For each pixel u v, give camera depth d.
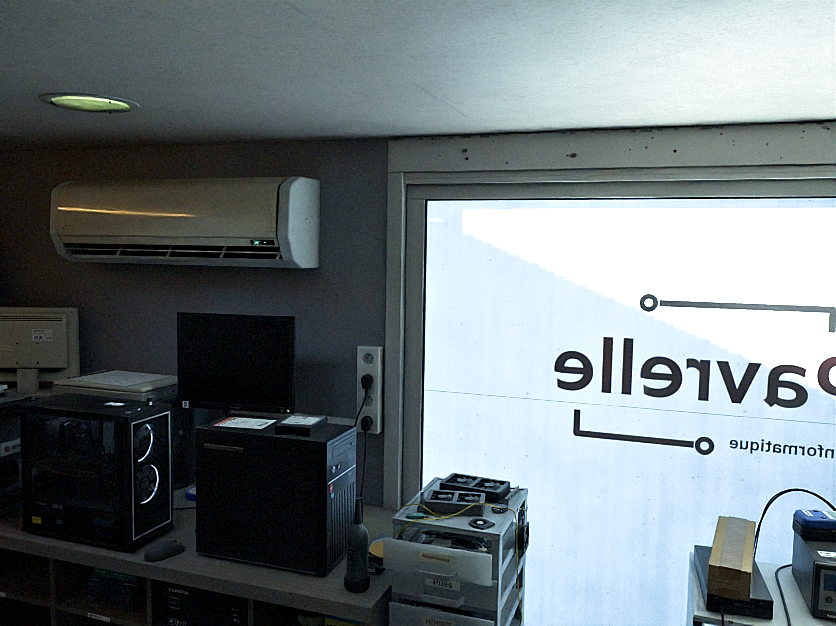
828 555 1.777
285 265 2.398
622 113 1.899
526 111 1.894
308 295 2.524
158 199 2.444
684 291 2.146
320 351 2.524
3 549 2.397
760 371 2.092
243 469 1.995
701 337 2.139
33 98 1.830
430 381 2.434
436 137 2.317
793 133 1.978
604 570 2.283
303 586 1.895
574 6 1.073
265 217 2.306
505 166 2.249
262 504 1.983
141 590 2.188
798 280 2.042
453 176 2.319
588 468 2.278
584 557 2.302
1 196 2.965
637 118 1.967
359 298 2.460
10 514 2.360
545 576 2.349
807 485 2.072
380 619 1.866
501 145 2.249
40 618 2.553
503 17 1.129
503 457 2.368
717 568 1.751
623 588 2.267
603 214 2.208
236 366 2.417
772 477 2.101
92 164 2.798
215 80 1.596
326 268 2.494
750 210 2.071
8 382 3.024
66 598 2.233
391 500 2.460
